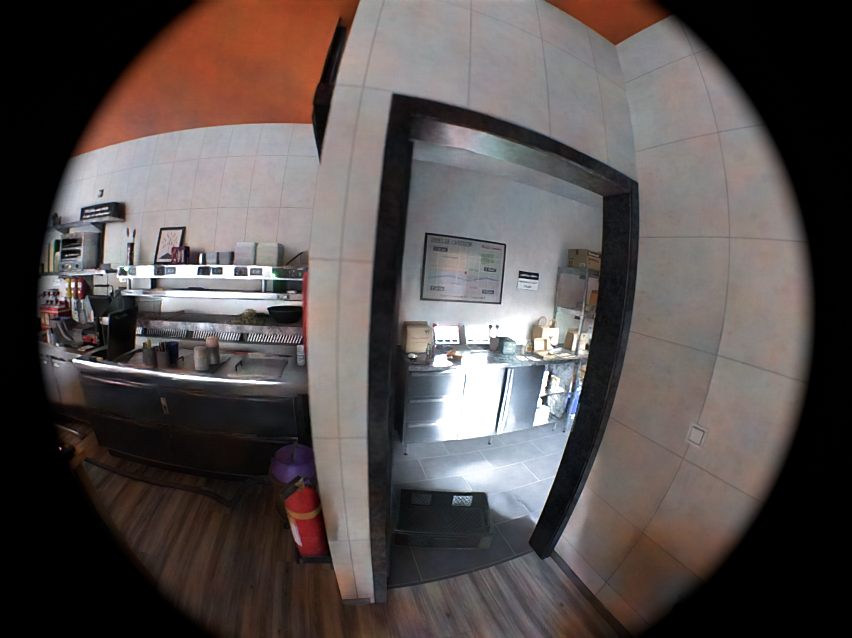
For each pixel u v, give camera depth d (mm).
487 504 1593
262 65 1206
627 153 919
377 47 600
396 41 610
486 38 677
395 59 623
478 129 726
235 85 1349
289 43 1053
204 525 1118
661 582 550
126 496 976
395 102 642
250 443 1542
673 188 785
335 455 766
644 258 967
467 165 2548
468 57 677
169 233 1914
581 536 1081
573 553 1090
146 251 1868
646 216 937
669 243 841
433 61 653
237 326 1795
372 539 845
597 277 2972
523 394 2559
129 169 1618
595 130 853
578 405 1226
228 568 896
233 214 2116
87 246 1419
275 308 2235
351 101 620
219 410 1455
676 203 784
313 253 668
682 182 739
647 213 930
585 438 1148
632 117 898
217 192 2027
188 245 2020
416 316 2759
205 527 1106
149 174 1729
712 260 661
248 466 1555
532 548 1329
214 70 1102
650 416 890
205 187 1977
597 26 750
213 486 1483
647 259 952
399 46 616
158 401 1308
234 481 1614
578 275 3181
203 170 1936
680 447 722
